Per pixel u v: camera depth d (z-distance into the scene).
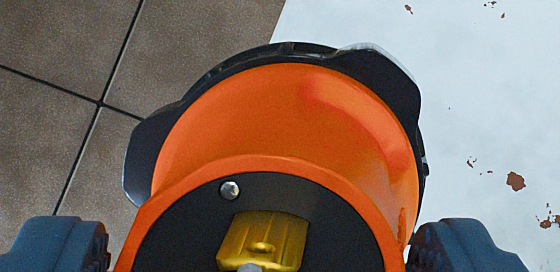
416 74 0.365
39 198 1.210
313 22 0.367
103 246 0.119
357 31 0.366
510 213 0.361
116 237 1.205
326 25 0.367
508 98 0.364
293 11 0.367
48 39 1.221
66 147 1.213
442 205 0.362
